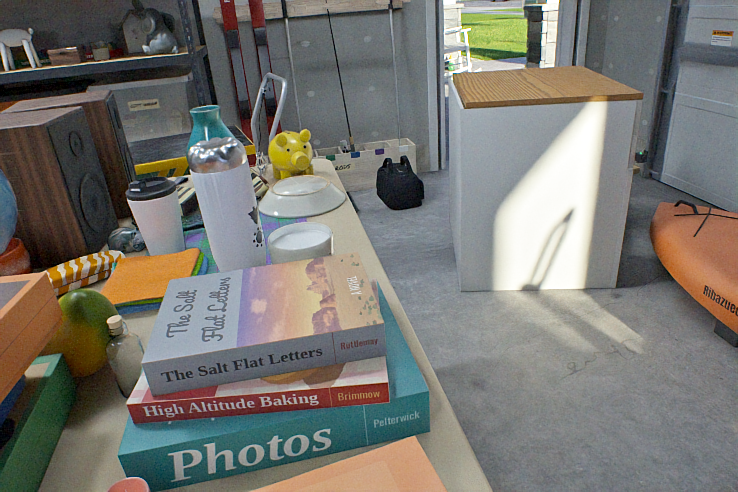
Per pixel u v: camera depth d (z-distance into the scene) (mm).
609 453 1350
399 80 3312
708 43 2595
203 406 473
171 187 876
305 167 1198
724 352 1673
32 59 2395
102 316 573
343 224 1010
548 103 1777
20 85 2877
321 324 492
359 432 495
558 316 1930
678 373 1602
